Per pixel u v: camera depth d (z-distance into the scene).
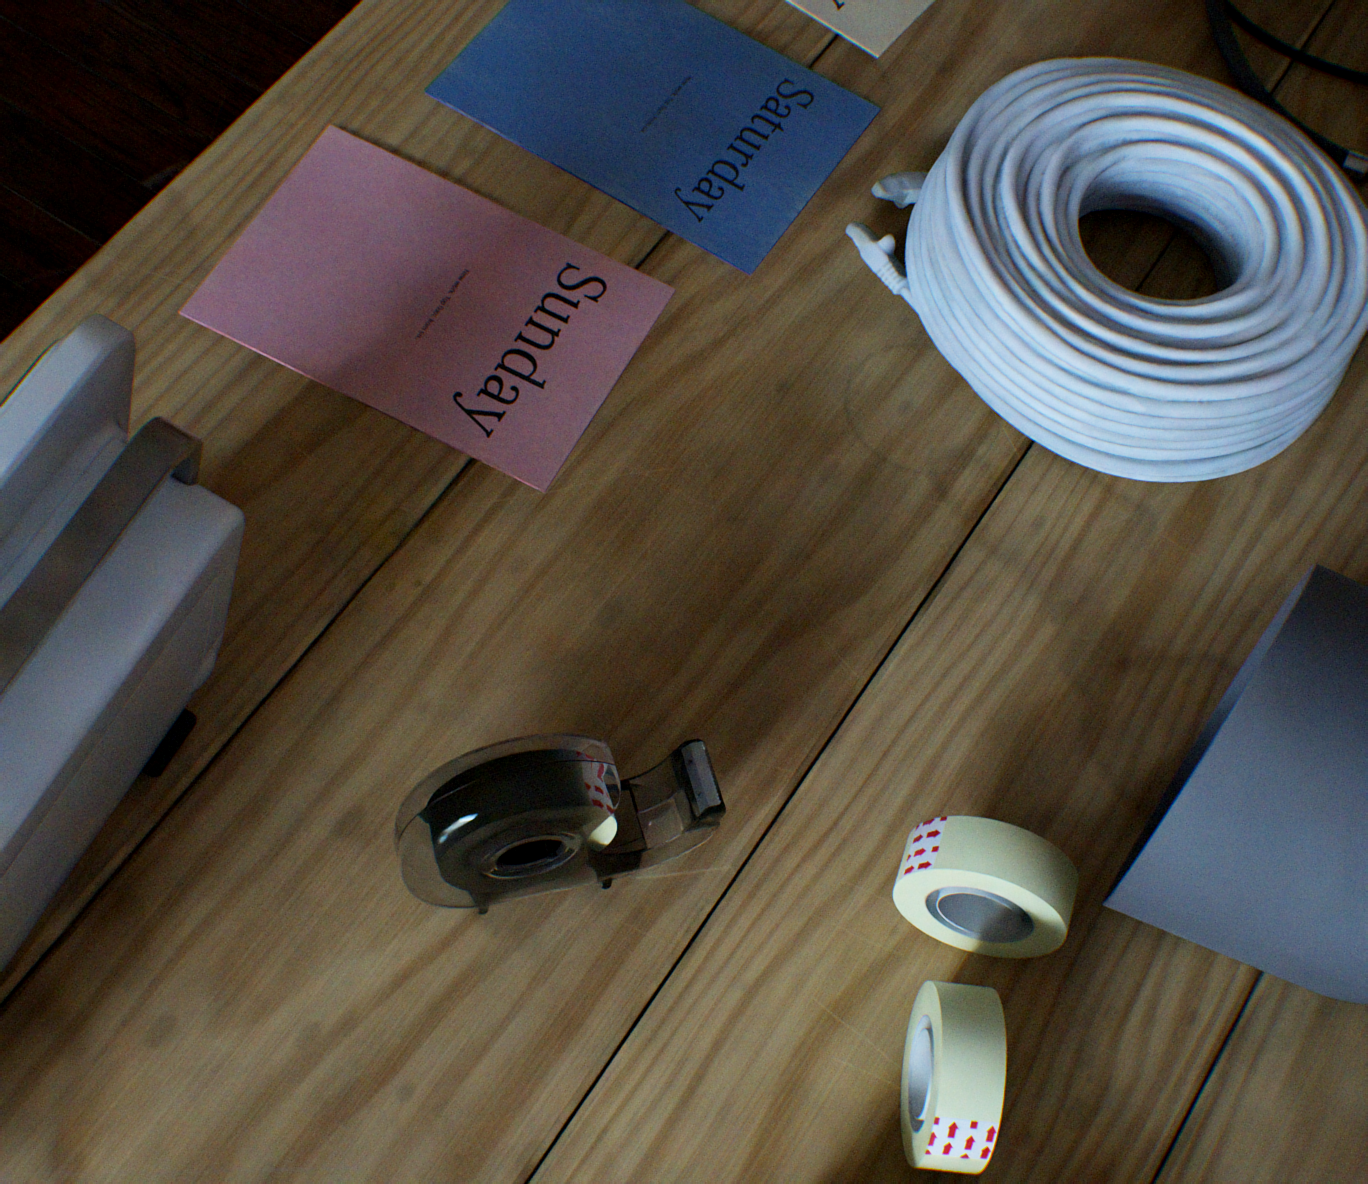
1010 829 0.691
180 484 0.641
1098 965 0.733
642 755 0.749
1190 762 0.769
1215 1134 0.710
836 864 0.739
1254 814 0.650
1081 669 0.789
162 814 0.718
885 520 0.809
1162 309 0.803
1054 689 0.783
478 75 0.886
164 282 0.818
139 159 1.796
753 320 0.846
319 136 0.862
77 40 1.848
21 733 0.595
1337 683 0.652
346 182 0.851
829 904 0.731
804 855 0.739
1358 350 0.879
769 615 0.783
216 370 0.802
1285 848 0.652
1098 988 0.729
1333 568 0.825
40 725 0.598
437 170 0.861
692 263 0.855
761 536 0.798
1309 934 0.664
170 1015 0.683
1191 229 0.882
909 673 0.779
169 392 0.795
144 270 0.819
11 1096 0.665
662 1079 0.694
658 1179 0.679
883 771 0.758
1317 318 0.809
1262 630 0.807
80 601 0.616
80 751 0.609
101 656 0.610
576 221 0.858
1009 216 0.814
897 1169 0.690
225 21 1.880
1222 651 0.801
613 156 0.875
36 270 1.729
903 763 0.761
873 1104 0.700
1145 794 0.768
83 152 1.791
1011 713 0.776
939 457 0.826
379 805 0.727
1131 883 0.676
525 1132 0.680
